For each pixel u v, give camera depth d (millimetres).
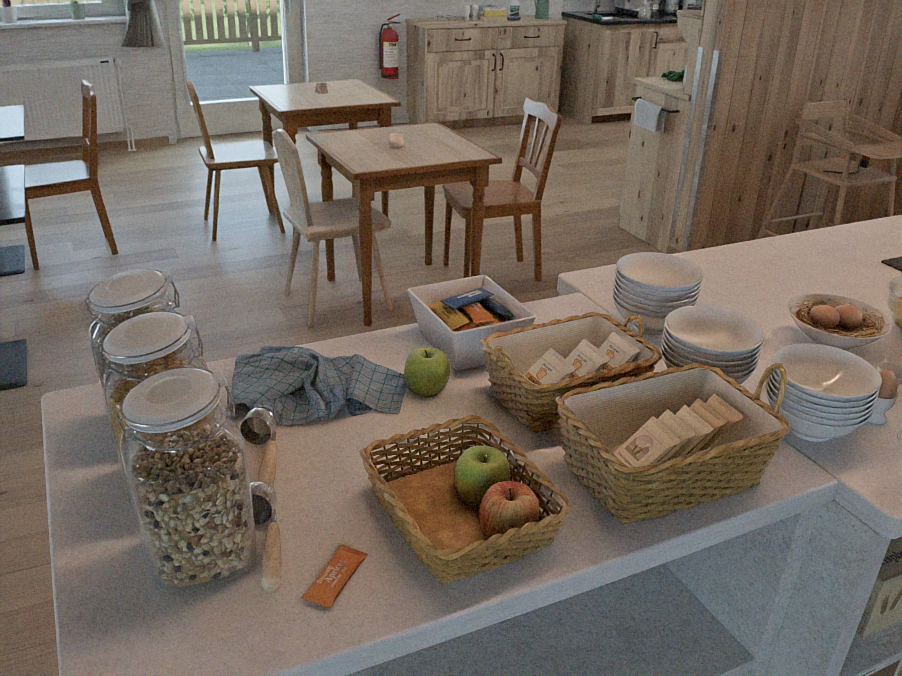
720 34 4009
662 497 1101
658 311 1508
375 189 3542
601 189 5732
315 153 6339
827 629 1263
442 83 6799
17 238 4680
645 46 7252
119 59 5945
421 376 1334
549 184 5798
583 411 1196
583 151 6591
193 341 3654
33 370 3396
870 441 1278
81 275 4247
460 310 1510
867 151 3926
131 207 5176
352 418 1300
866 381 1259
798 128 4504
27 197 4113
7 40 5684
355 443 1241
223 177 5758
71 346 3584
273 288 4163
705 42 4113
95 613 931
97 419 1277
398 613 948
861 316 1512
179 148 6390
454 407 1336
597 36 7031
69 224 4892
